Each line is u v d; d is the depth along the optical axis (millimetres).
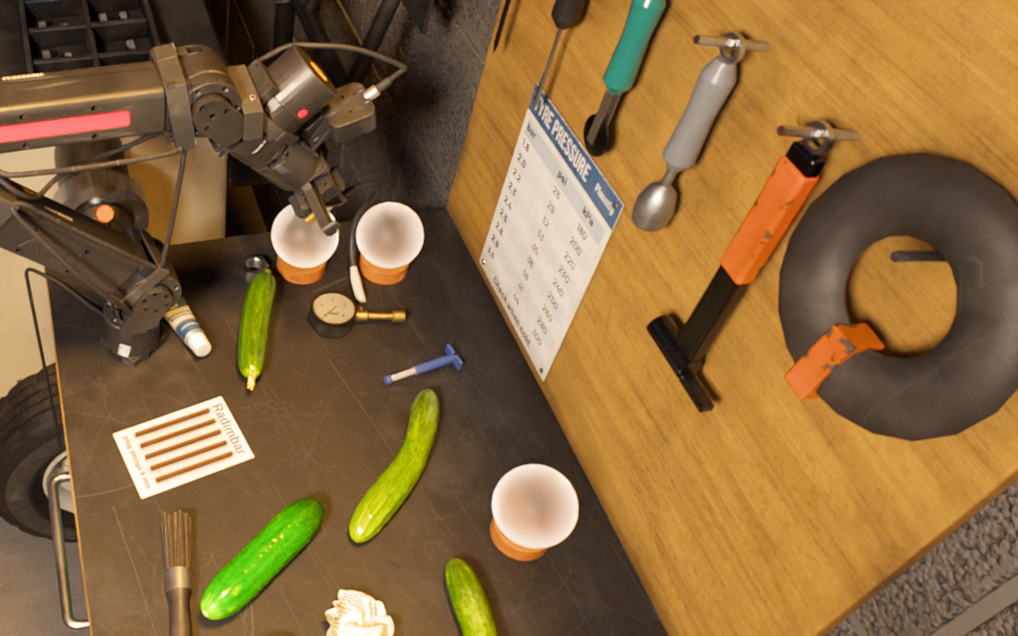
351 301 1114
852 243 556
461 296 1160
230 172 1695
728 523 774
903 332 577
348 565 921
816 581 681
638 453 894
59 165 1532
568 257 966
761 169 680
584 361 969
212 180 1700
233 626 877
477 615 859
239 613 886
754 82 673
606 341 922
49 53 1595
